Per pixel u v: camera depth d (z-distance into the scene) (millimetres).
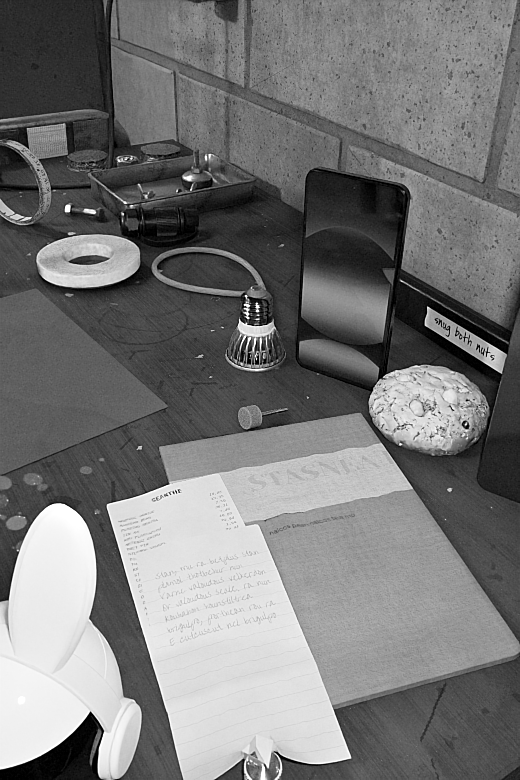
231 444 497
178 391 557
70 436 508
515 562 419
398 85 681
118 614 385
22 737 255
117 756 276
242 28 879
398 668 356
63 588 237
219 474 472
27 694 260
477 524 444
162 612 384
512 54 572
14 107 1206
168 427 520
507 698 348
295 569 407
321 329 558
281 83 841
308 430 511
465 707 344
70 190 921
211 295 689
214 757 317
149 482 471
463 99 620
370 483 467
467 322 580
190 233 811
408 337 629
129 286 702
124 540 428
